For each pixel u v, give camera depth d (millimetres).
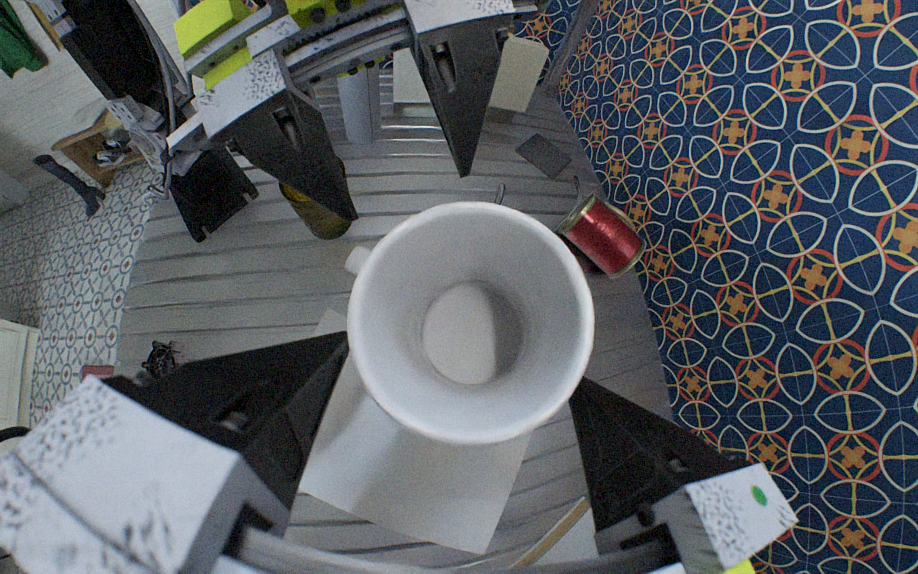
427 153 436
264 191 350
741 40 174
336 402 266
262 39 66
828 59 93
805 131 144
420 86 375
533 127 537
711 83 236
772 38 138
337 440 251
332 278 329
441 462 265
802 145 152
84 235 791
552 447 308
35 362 485
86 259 764
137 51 121
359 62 94
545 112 565
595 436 76
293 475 52
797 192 169
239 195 329
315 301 314
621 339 385
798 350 178
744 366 245
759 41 154
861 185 102
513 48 332
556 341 101
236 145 83
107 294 764
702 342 311
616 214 369
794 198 174
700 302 315
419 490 249
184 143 84
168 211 301
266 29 65
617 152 444
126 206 925
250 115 78
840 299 134
